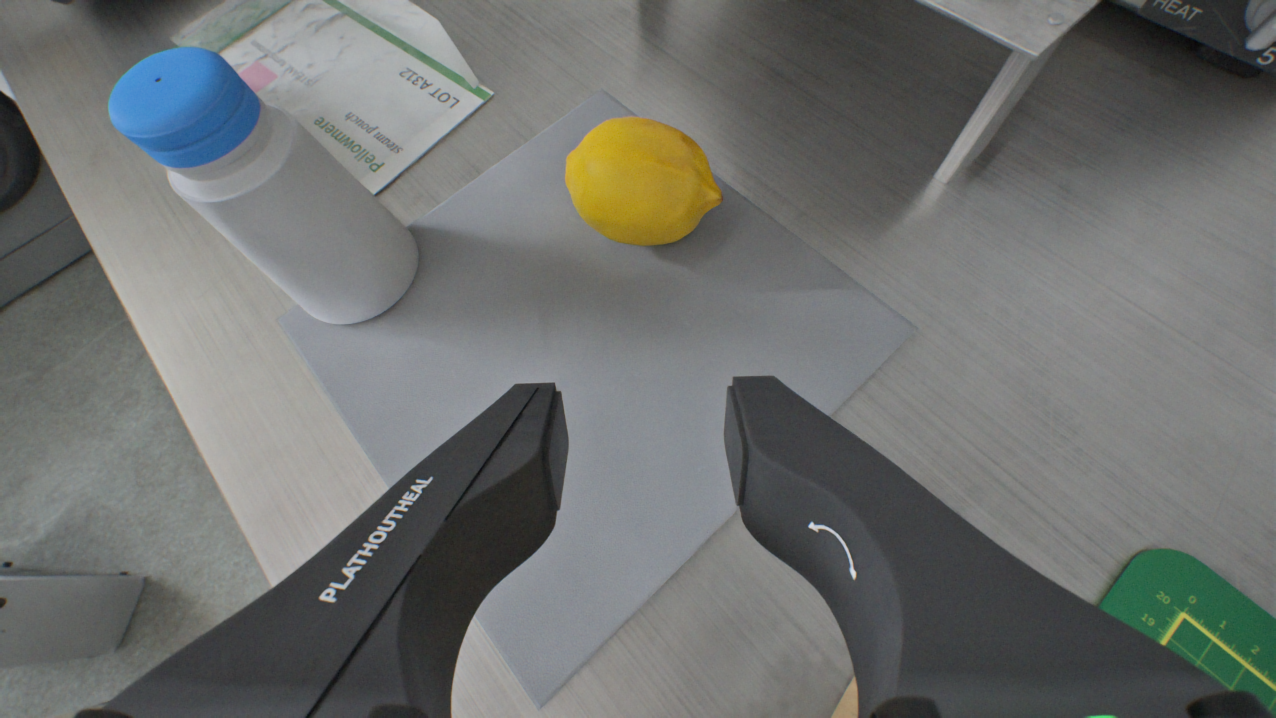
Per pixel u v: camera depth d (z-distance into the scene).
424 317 0.247
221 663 0.060
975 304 0.232
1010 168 0.259
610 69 0.309
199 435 0.238
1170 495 0.195
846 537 0.077
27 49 0.365
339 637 0.062
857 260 0.245
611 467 0.212
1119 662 0.056
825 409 0.214
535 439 0.091
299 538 0.216
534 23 0.332
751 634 0.189
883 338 0.224
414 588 0.069
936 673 0.056
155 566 1.112
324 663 0.059
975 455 0.207
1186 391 0.210
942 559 0.067
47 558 1.138
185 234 0.286
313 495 0.222
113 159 0.314
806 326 0.229
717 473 0.208
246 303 0.265
